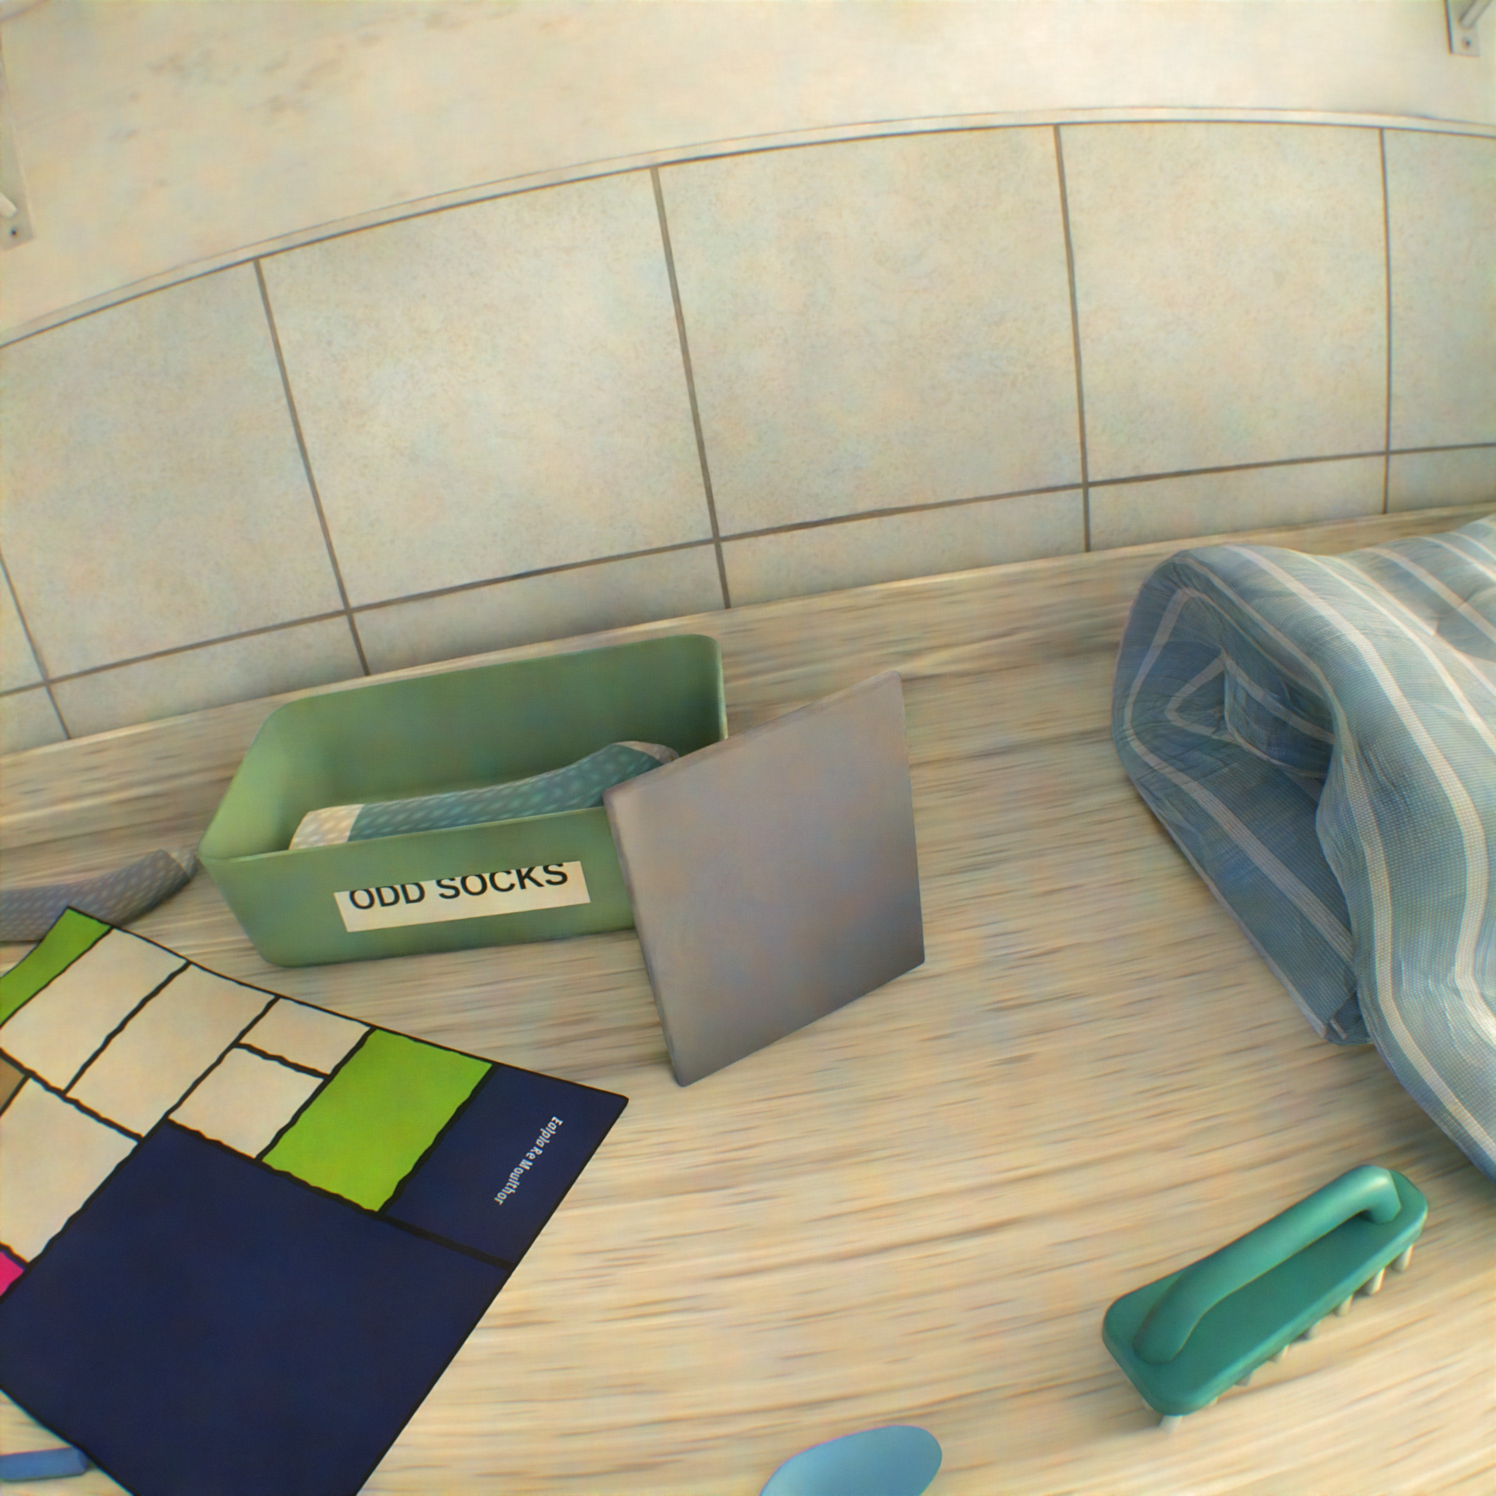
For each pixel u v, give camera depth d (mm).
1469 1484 249
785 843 425
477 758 643
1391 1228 307
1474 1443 260
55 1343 359
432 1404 339
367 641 649
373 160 522
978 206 559
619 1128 437
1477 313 597
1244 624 475
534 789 564
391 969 534
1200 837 513
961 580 654
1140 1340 293
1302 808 490
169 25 467
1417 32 509
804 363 595
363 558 625
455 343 572
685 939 419
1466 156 545
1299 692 477
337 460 596
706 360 590
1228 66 524
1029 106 535
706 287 571
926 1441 302
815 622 659
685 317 578
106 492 587
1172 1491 278
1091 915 498
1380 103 533
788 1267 373
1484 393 624
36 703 644
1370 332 602
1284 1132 381
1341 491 652
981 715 647
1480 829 361
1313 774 478
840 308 582
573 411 597
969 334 593
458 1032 493
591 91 517
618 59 510
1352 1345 303
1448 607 479
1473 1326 295
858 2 503
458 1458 321
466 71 504
